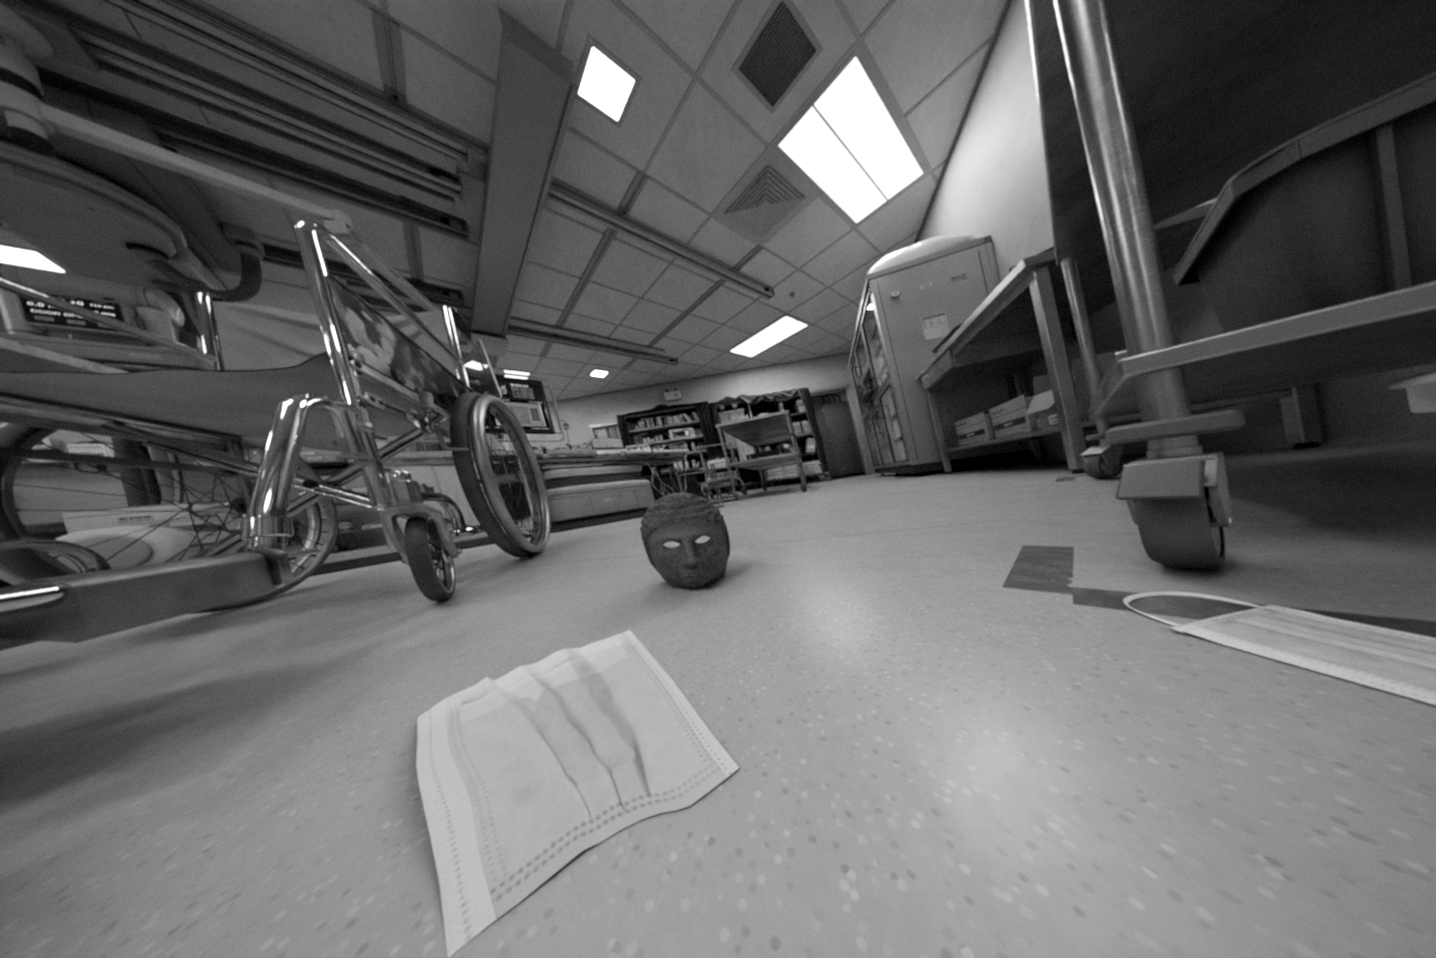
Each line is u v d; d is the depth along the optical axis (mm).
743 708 165
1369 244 250
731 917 85
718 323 4143
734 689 181
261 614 599
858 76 1751
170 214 1791
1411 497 349
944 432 2248
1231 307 386
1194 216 897
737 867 96
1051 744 122
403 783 147
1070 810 99
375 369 485
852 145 2118
